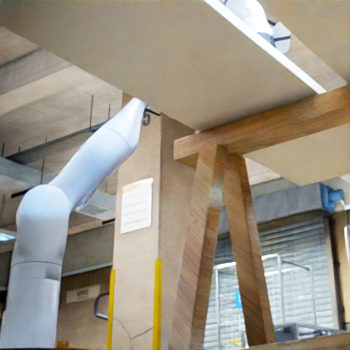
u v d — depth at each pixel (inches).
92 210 308.87
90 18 37.13
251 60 42.71
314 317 265.19
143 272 162.73
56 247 49.14
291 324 168.95
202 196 47.26
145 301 159.02
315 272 321.51
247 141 50.09
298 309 319.21
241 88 46.06
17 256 48.16
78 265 405.87
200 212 46.41
